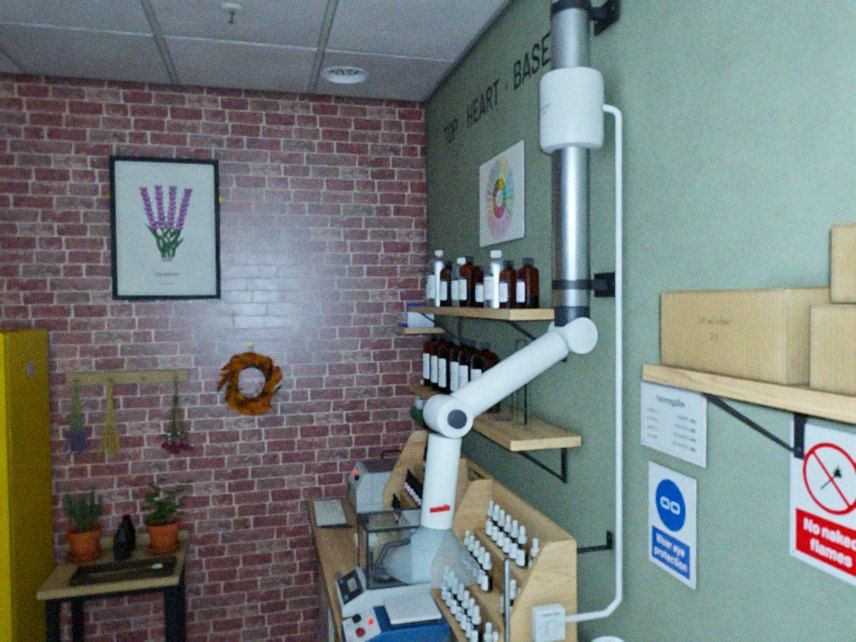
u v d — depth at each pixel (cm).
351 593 206.5
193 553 310.6
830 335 74.1
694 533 130.7
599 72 154.2
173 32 243.1
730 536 121.6
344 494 328.0
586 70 151.3
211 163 305.8
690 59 130.5
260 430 316.9
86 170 294.8
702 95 127.2
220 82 299.1
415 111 332.0
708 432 127.1
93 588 259.4
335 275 324.1
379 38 250.4
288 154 316.8
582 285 155.1
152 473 305.1
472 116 262.1
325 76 292.4
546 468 184.9
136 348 302.0
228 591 315.1
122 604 303.3
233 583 315.6
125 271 298.6
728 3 119.8
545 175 196.9
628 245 153.4
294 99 316.9
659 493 141.8
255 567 318.0
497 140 235.5
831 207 99.1
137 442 303.1
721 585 124.2
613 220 159.7
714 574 126.1
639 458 150.5
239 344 313.4
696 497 131.0
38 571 273.5
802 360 81.0
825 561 100.3
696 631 131.6
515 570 174.2
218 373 311.3
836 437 98.0
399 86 307.0
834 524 98.6
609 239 161.7
